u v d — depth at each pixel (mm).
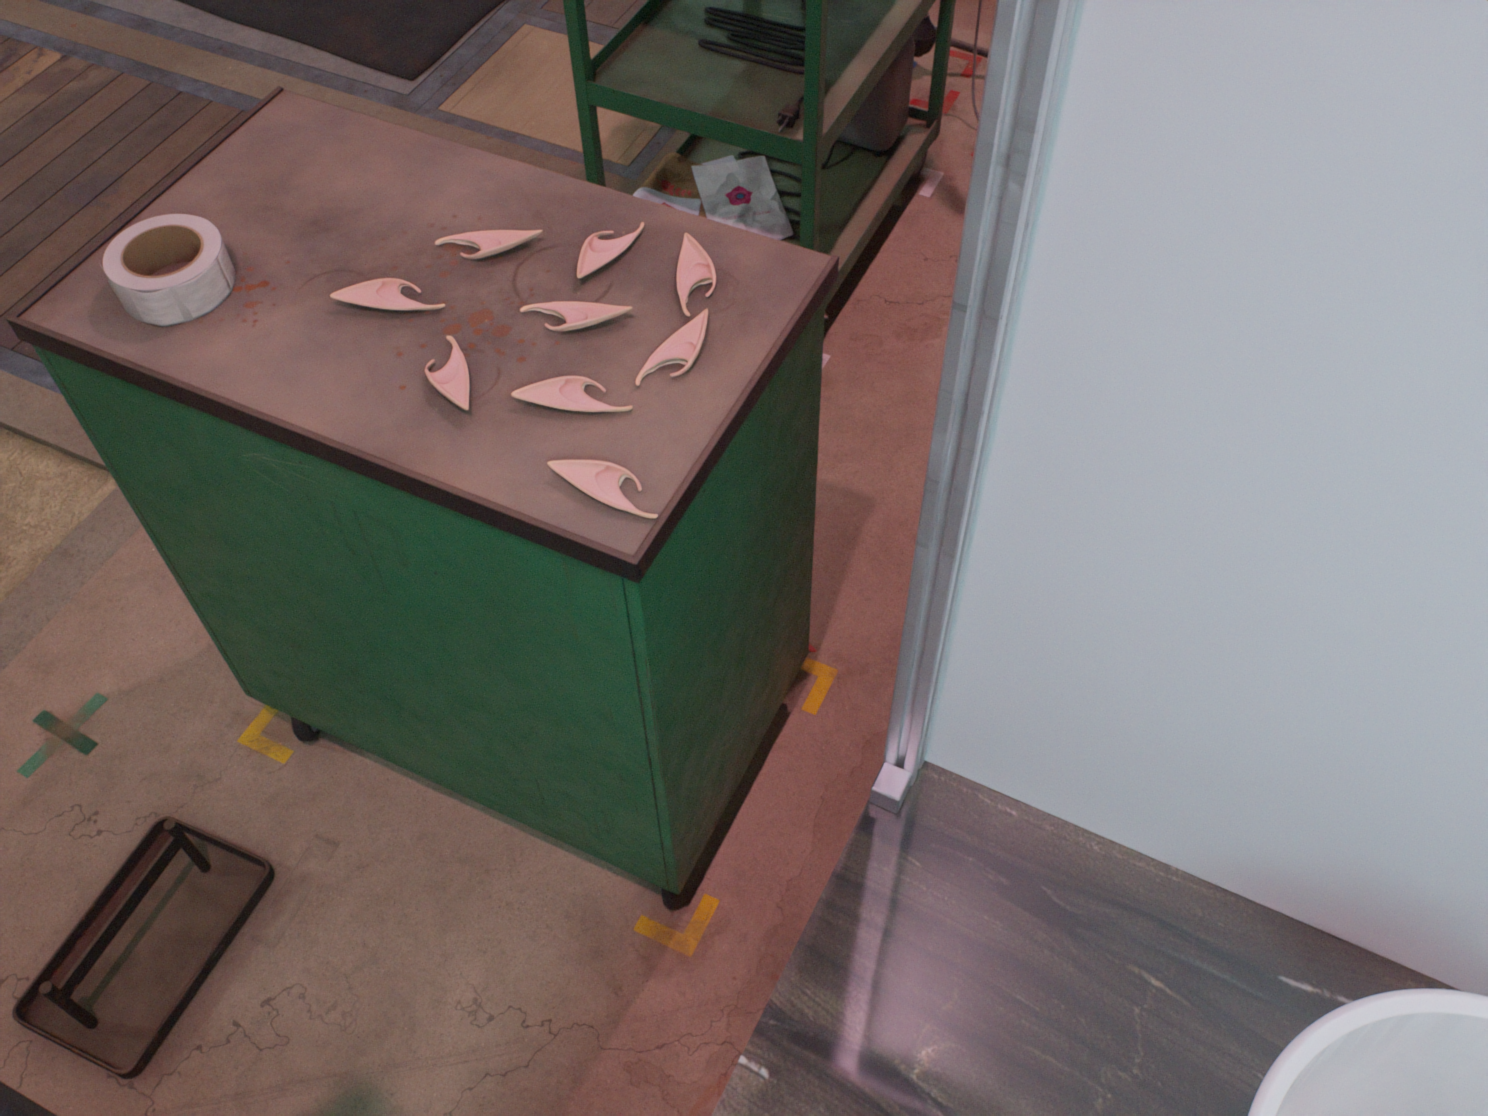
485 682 1503
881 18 2313
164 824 1770
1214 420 741
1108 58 612
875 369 2474
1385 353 659
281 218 1438
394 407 1266
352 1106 1694
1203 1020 1038
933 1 2366
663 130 2927
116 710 2051
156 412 1361
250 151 1510
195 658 2107
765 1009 1047
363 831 1923
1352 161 594
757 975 1789
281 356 1309
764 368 1285
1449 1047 817
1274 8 561
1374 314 646
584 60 2142
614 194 1455
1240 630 859
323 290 1367
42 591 2190
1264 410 719
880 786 1133
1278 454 737
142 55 3129
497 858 1895
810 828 1917
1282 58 575
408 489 1228
